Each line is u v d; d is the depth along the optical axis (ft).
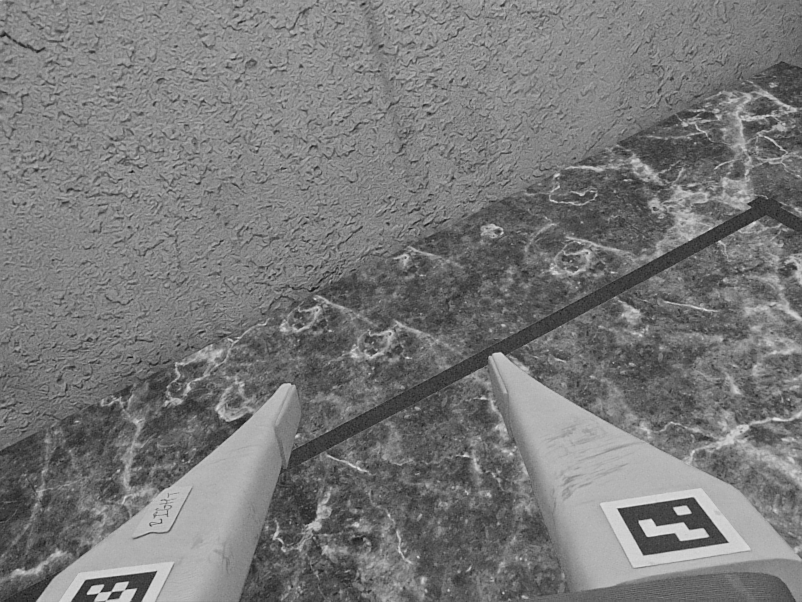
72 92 2.396
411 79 2.904
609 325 2.462
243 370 2.776
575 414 0.521
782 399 2.062
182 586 0.383
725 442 2.007
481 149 3.239
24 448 2.758
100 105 2.456
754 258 2.522
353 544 2.070
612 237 2.810
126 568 0.403
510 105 3.176
